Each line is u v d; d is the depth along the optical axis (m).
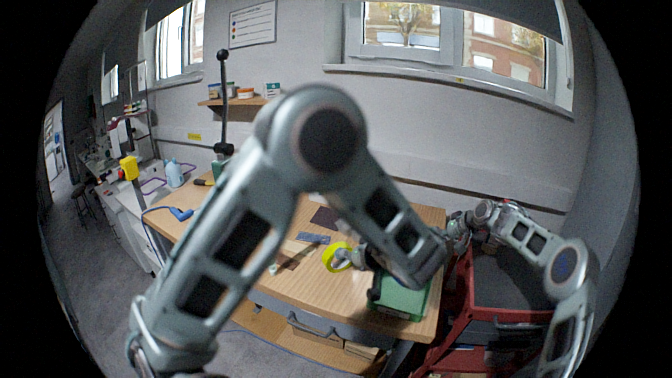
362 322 0.516
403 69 0.825
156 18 1.214
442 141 0.915
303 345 1.032
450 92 0.821
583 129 0.597
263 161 0.185
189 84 1.279
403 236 0.299
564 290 0.178
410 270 0.311
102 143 1.600
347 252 0.578
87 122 2.842
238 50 1.060
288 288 0.599
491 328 0.515
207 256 0.176
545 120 0.688
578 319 0.122
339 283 0.622
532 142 0.751
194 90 1.283
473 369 0.622
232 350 1.098
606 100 0.386
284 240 0.208
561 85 0.665
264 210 0.193
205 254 0.174
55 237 1.286
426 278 0.328
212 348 0.209
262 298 0.682
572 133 0.638
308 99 0.185
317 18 0.867
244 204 0.184
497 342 0.523
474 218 0.530
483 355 0.694
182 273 0.167
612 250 0.327
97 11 0.640
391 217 0.281
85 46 1.286
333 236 0.800
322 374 1.028
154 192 1.125
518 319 0.455
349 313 0.535
